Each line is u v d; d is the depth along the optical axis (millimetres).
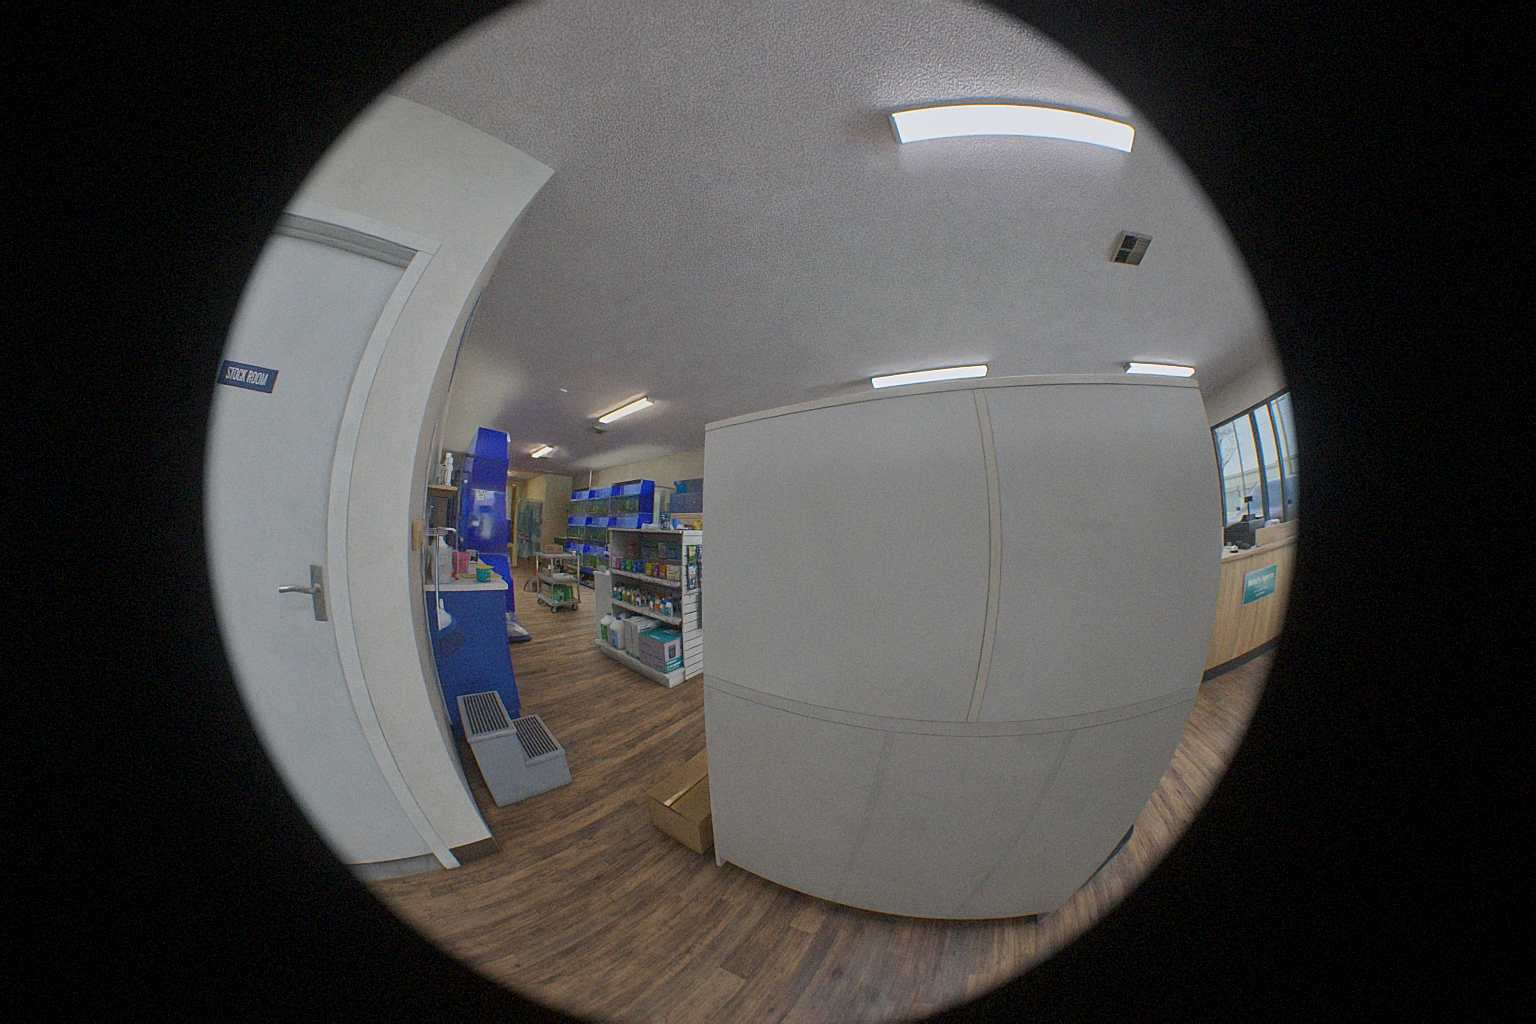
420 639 500
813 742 464
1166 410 162
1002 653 325
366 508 324
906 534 440
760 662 550
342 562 244
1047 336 1420
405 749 243
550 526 7544
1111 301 754
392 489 393
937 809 299
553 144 466
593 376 2617
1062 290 943
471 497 1953
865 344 2145
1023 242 784
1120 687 172
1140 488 208
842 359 2412
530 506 7055
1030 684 284
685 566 2198
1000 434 367
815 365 2552
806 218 1052
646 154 653
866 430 492
